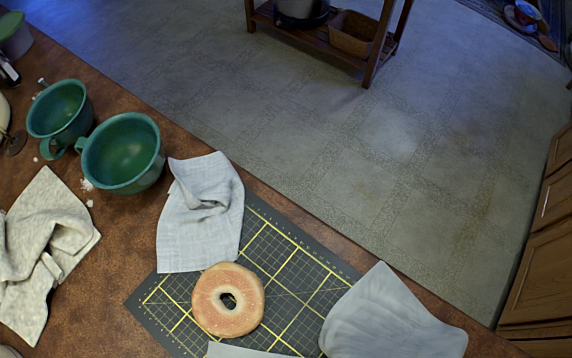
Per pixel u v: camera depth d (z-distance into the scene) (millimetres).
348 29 1704
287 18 1644
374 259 379
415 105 1636
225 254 374
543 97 1713
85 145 368
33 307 337
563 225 953
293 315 348
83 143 372
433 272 1254
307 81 1697
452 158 1495
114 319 343
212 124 1572
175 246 380
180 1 2068
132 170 422
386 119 1590
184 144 449
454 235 1323
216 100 1640
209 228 382
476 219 1354
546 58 1900
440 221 1353
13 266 334
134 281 364
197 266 370
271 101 1634
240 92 1662
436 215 1365
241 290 334
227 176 399
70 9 2136
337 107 1619
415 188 1423
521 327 896
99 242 385
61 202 404
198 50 1816
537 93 1725
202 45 1836
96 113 478
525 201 1392
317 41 1660
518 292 1026
